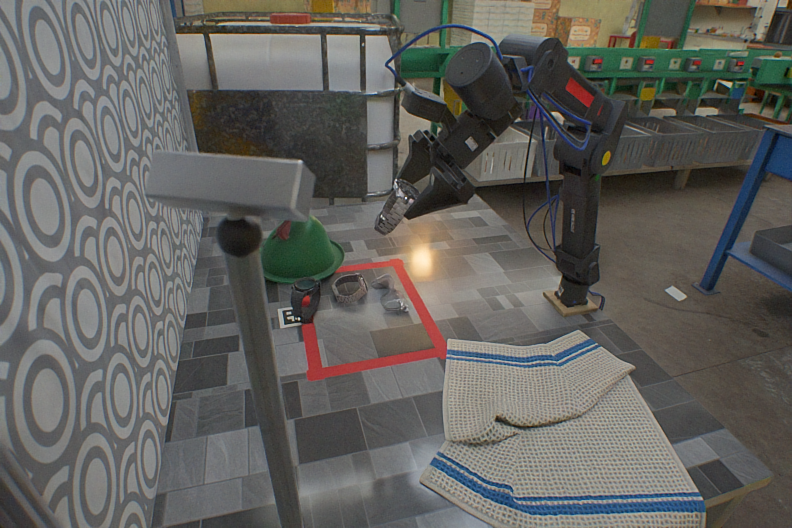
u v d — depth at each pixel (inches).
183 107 46.14
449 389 31.09
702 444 27.58
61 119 18.34
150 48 35.47
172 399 29.80
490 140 23.35
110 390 20.10
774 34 252.63
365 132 71.49
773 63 149.04
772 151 76.68
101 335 19.92
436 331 36.52
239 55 66.65
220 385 31.00
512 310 39.16
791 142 72.63
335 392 30.77
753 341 78.84
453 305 39.59
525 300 40.47
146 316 26.81
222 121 69.67
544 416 28.39
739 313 85.98
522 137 122.65
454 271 44.36
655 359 74.53
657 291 91.95
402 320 37.64
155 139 34.08
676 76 144.54
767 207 131.90
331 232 50.78
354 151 73.03
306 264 42.14
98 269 20.51
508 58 21.14
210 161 9.75
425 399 30.43
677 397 30.90
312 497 24.29
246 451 26.61
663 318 84.19
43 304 15.33
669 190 141.03
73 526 15.18
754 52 177.16
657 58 140.98
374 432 28.05
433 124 156.78
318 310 38.53
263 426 13.78
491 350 34.56
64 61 19.14
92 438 17.66
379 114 72.13
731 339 79.24
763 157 77.16
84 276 18.93
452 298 40.48
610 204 129.95
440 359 33.77
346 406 29.75
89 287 19.30
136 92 30.16
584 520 23.33
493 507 23.87
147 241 28.93
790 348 77.33
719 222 121.64
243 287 11.26
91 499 16.80
